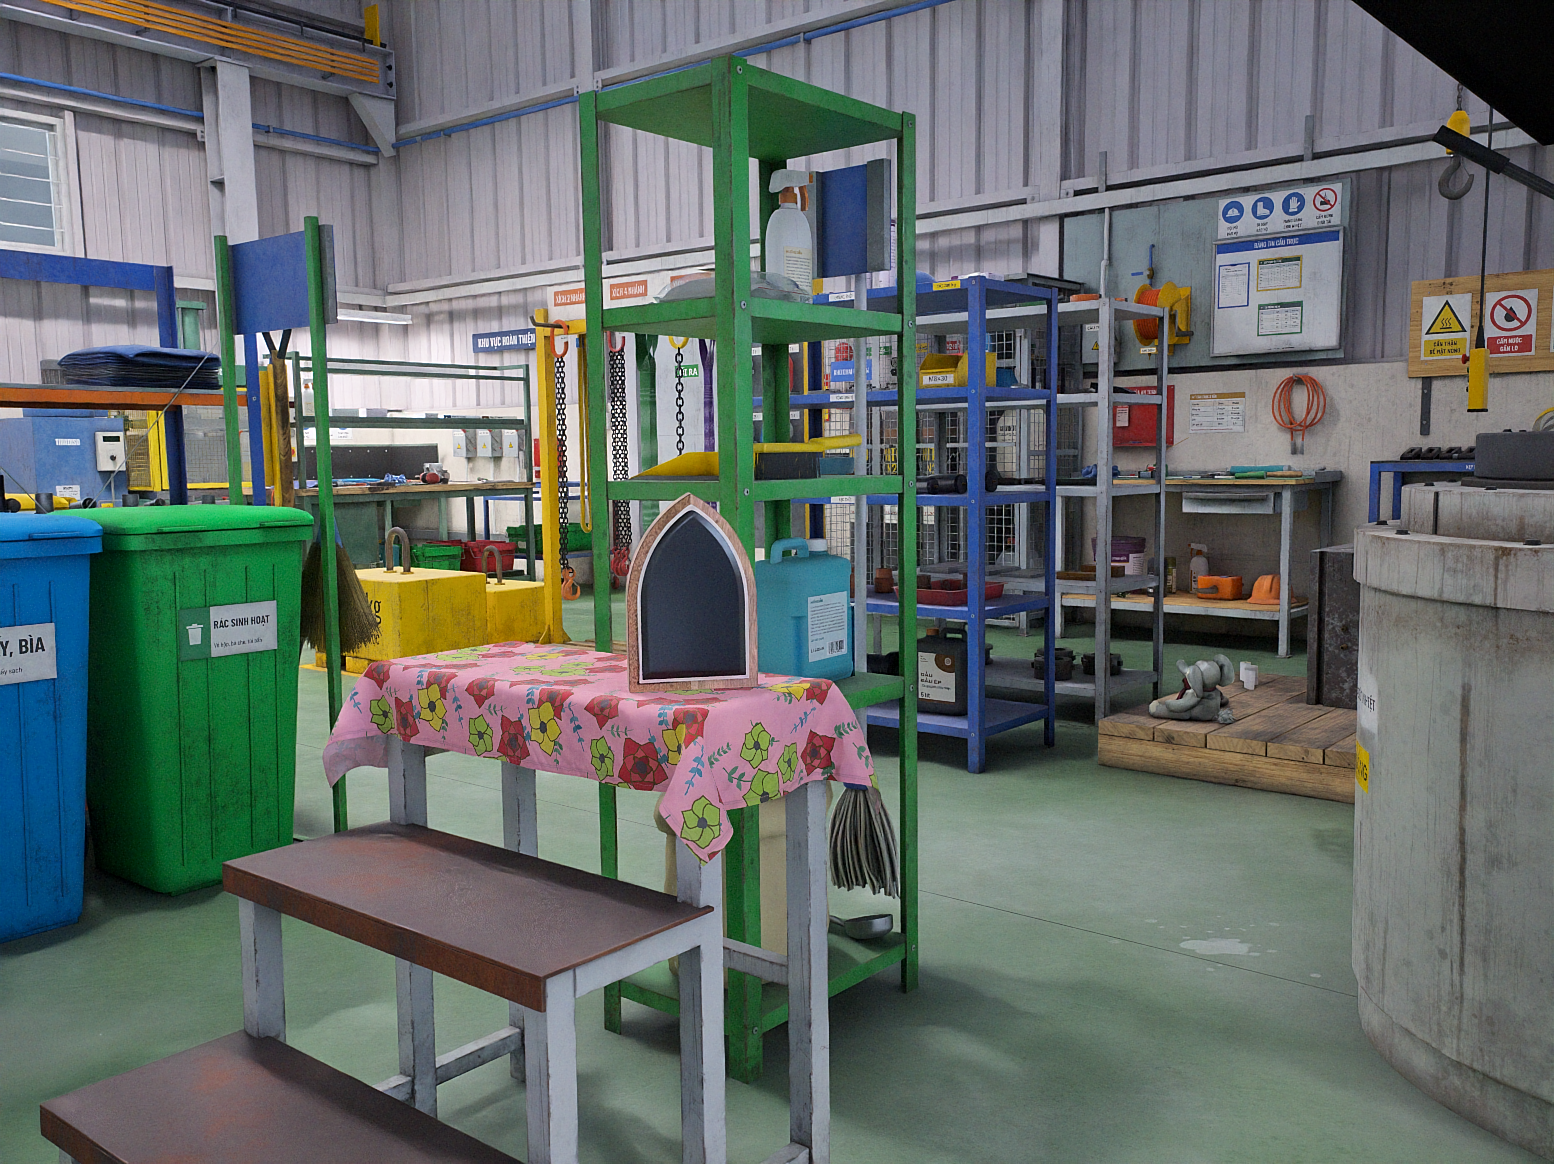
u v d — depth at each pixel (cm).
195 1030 243.2
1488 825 197.6
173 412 421.4
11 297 979.6
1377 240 682.5
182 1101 166.1
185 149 1070.3
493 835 362.5
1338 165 669.3
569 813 383.3
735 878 216.0
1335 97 688.1
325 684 608.2
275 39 1084.5
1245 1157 195.0
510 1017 221.0
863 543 262.1
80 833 299.2
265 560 324.9
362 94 1137.7
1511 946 195.6
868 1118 206.8
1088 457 773.1
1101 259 755.9
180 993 260.0
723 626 171.5
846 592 247.7
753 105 218.5
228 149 1046.9
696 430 968.9
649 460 613.7
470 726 182.6
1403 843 214.7
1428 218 665.6
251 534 319.1
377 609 622.2
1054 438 449.6
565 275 1036.7
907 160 239.2
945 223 815.3
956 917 294.0
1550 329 619.8
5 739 284.7
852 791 265.7
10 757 285.8
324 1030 241.8
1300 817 370.2
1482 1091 202.8
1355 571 233.0
